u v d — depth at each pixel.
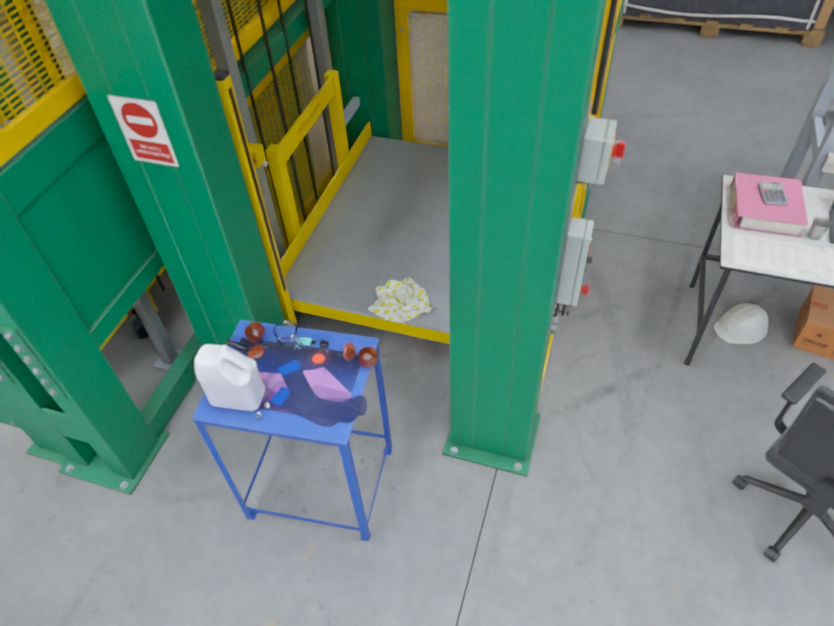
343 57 3.850
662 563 2.728
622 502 2.910
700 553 2.747
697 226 4.061
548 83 1.662
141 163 2.361
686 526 2.826
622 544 2.788
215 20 2.481
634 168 4.470
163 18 1.948
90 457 3.135
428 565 2.769
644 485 2.958
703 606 2.610
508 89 1.709
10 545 2.916
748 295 3.671
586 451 3.084
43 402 2.777
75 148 2.354
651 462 3.031
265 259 2.872
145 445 3.109
